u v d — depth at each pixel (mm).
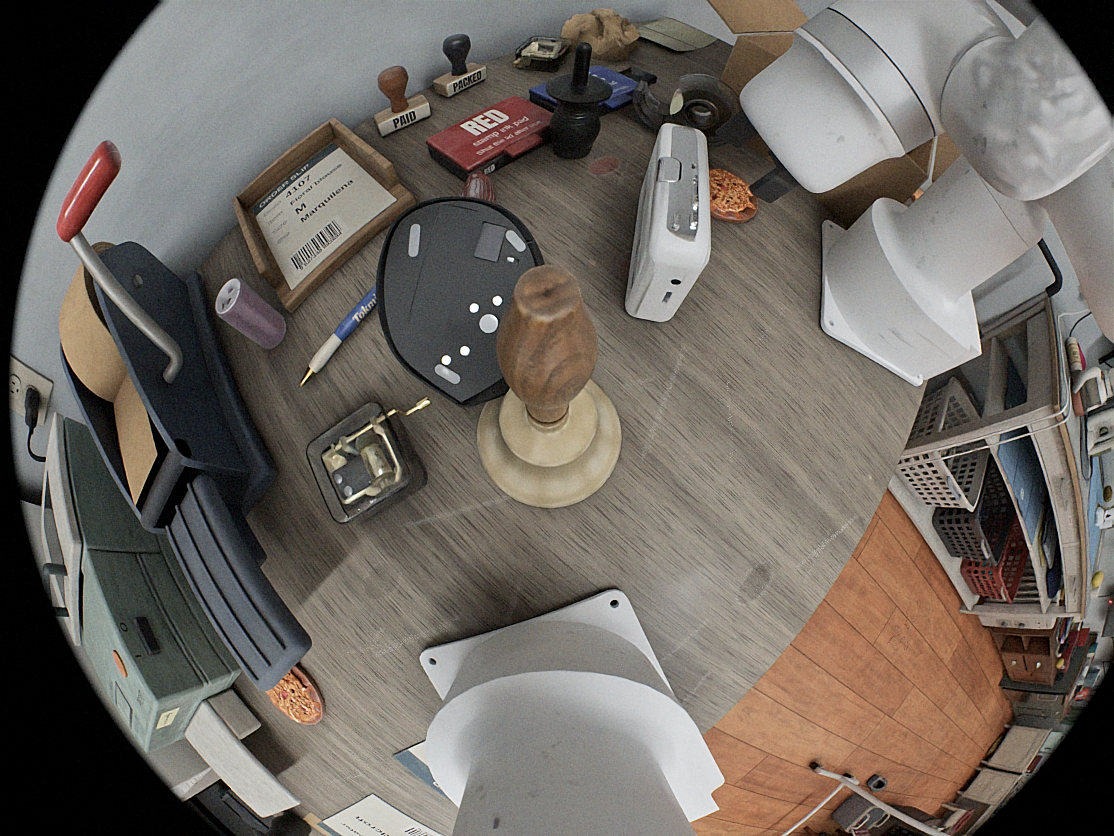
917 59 61
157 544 132
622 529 215
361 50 219
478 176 249
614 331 247
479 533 205
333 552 188
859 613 1032
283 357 216
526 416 165
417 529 201
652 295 212
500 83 318
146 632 64
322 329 225
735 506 225
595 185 281
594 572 206
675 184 185
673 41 397
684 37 407
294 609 170
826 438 244
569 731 101
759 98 130
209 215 212
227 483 168
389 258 166
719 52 405
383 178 250
